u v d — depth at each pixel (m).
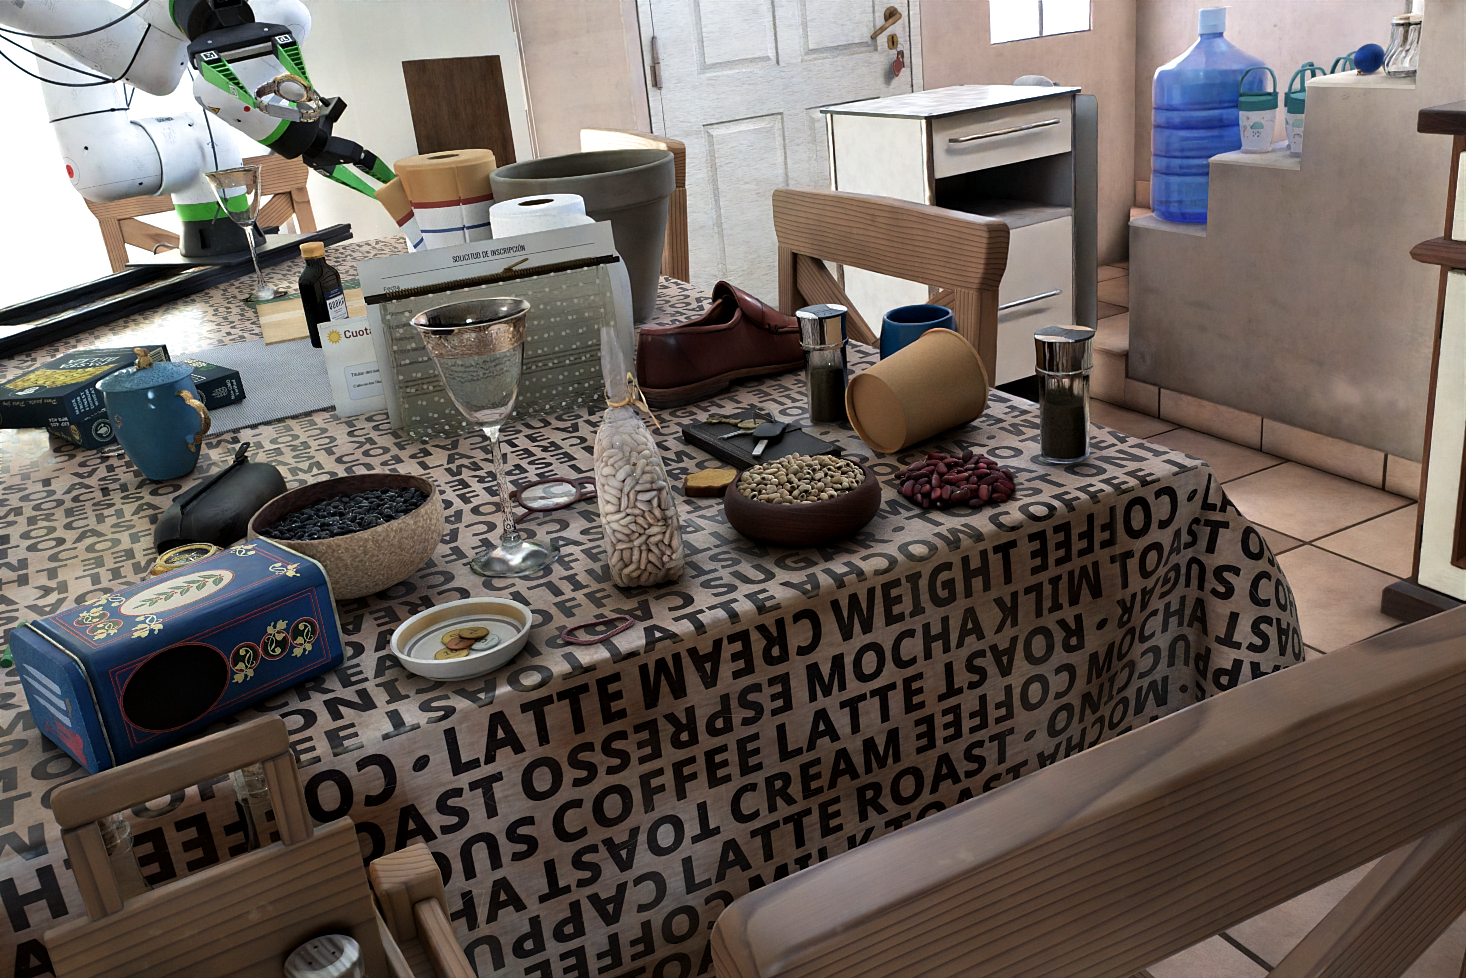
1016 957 0.475
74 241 3.524
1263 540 1.178
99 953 0.579
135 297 2.218
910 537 1.061
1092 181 3.225
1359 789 0.534
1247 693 0.522
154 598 0.900
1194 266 3.283
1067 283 3.227
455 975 0.678
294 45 1.935
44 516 1.321
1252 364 3.199
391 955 0.652
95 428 1.513
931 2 3.906
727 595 0.997
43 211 3.472
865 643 1.025
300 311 2.076
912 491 1.128
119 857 0.802
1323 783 0.521
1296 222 2.984
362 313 2.029
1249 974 1.648
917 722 1.072
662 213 1.773
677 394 1.444
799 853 1.053
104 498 1.355
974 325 1.516
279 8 2.154
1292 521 2.847
